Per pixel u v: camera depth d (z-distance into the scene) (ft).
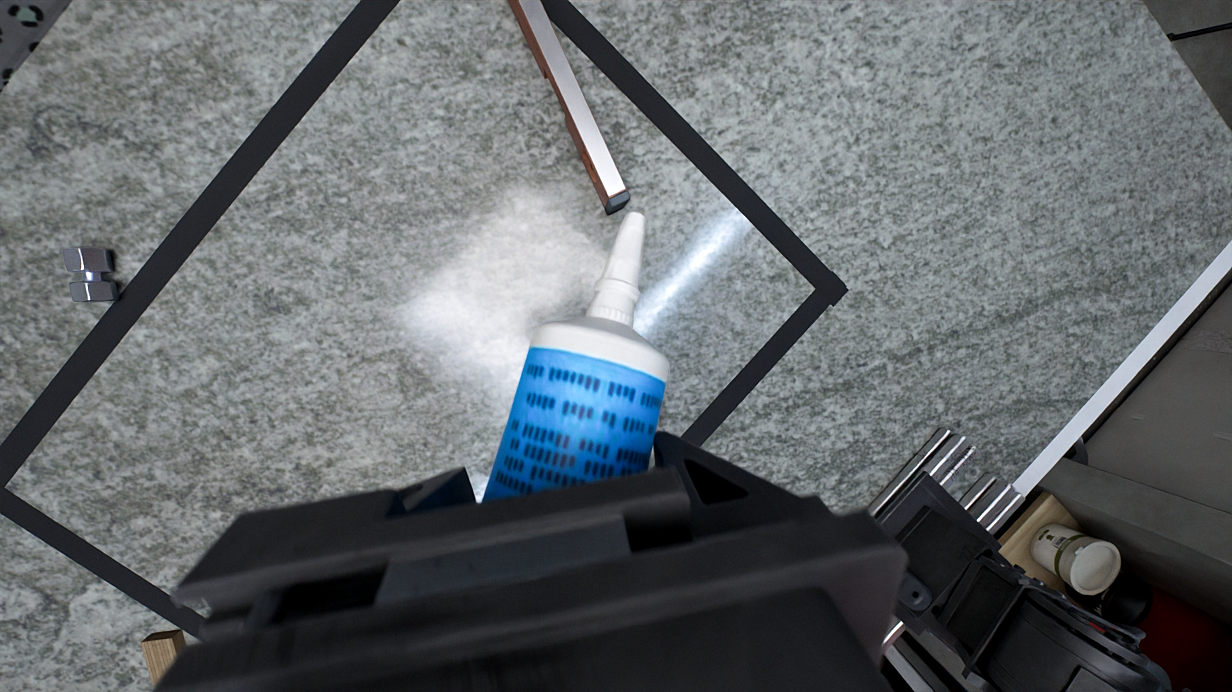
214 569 0.223
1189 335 4.239
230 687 0.168
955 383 1.505
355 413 1.310
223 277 1.224
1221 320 4.116
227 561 0.227
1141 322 1.553
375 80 1.199
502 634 0.176
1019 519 3.443
